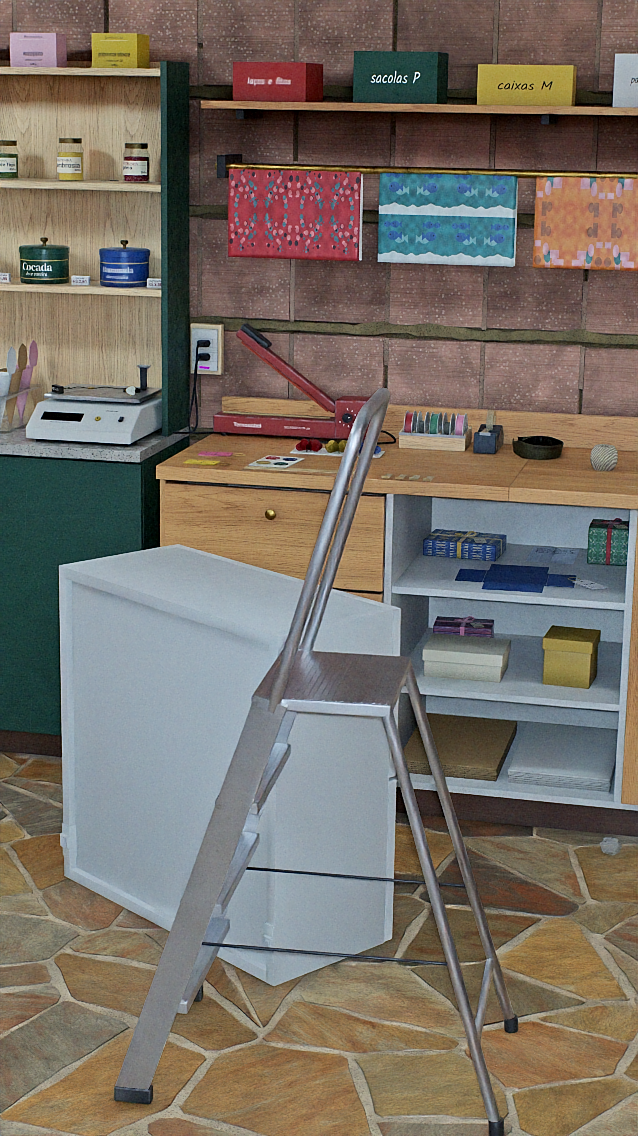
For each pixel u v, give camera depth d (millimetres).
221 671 3944
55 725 5209
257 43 5103
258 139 5164
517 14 4927
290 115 5128
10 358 5187
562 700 4704
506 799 4842
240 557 4787
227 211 5226
